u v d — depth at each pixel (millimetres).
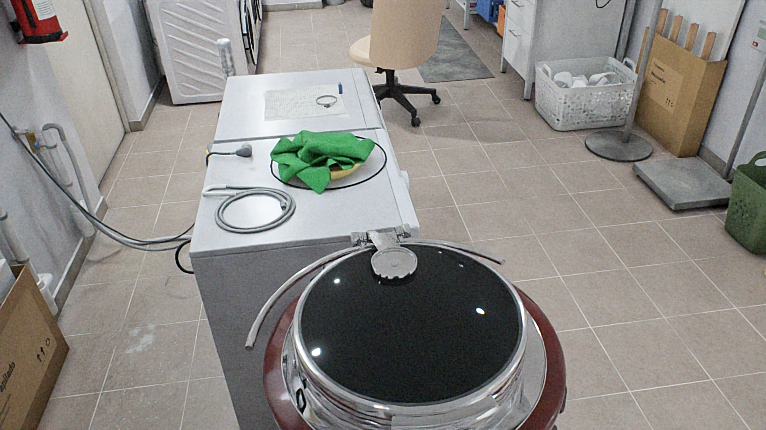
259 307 1580
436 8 3584
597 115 3715
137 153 3672
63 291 2526
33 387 2011
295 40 5470
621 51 4068
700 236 2803
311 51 5198
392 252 1179
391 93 3996
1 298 1919
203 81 4187
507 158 3489
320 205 1598
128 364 2236
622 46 4047
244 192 1651
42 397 2064
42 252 2399
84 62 3327
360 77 2390
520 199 3115
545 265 2656
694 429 1935
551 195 3140
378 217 1542
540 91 3887
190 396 2102
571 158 3468
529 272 2618
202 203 1622
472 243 2807
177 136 3857
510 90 4344
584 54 4085
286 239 1472
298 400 1035
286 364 1103
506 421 987
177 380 2165
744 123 2951
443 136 3751
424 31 3546
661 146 3560
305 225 1521
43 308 2138
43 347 2107
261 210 1585
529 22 3946
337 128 1999
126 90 3764
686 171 3178
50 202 2515
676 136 3419
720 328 2306
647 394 2056
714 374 2120
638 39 3959
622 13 3950
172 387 2138
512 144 3634
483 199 3124
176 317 2441
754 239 2635
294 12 6270
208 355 2262
